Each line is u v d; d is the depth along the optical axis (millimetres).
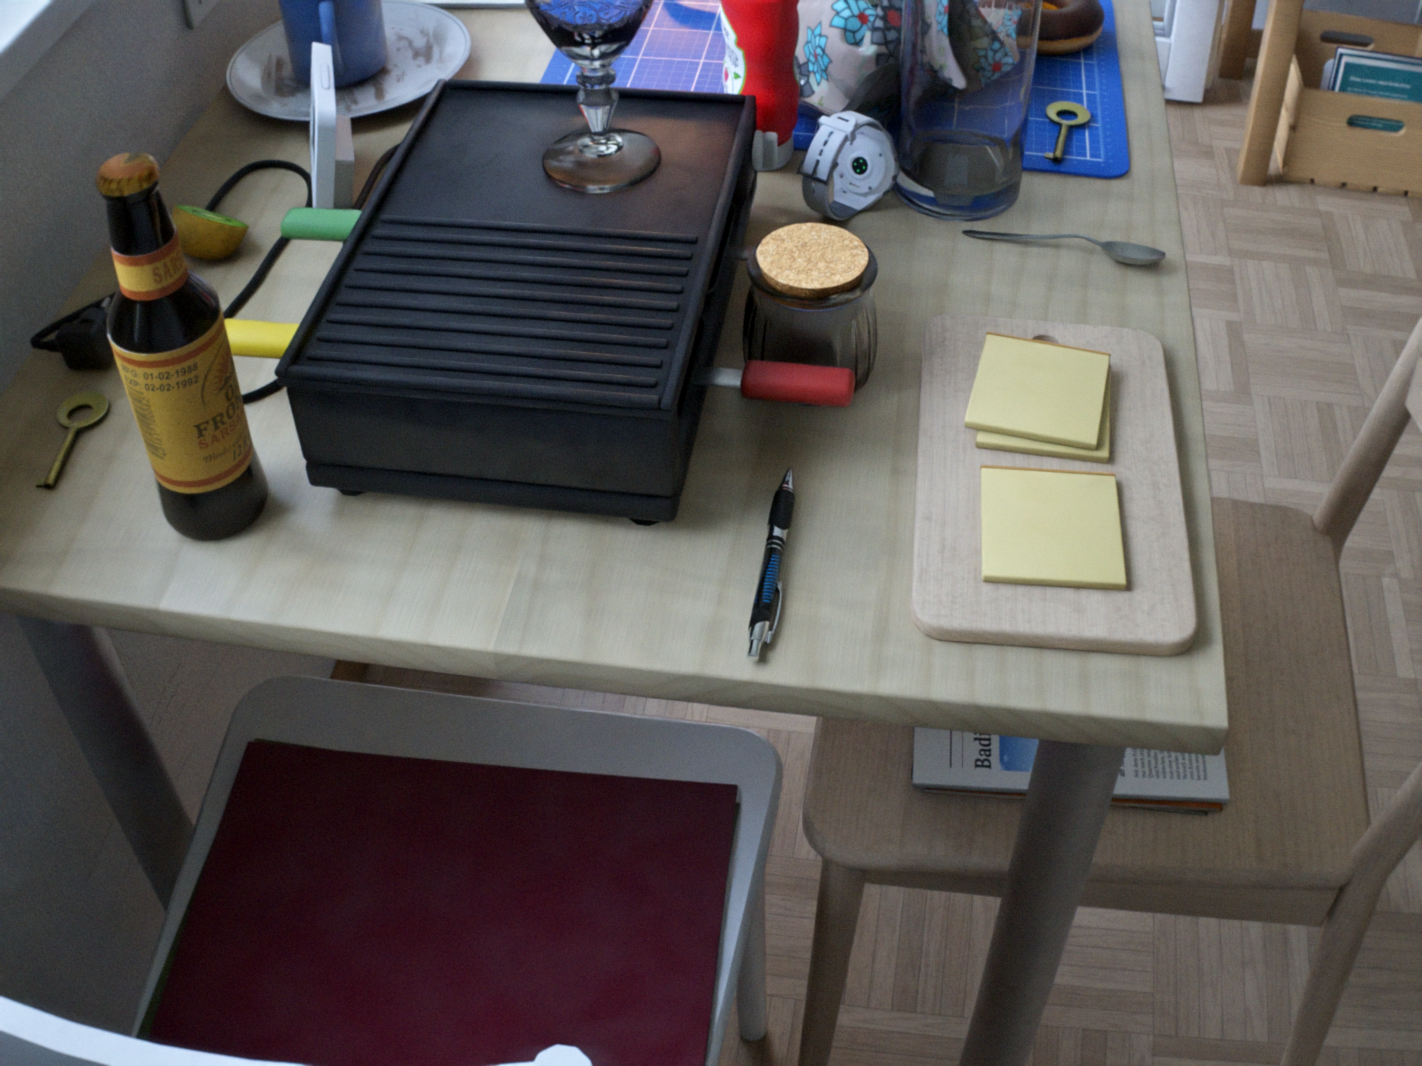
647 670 812
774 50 1027
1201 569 851
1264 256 2317
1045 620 812
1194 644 814
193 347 788
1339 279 2277
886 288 1031
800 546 869
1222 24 2725
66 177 1052
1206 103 2636
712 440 930
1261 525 1293
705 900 1049
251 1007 991
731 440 930
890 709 804
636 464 837
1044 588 828
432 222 925
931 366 956
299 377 827
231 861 1072
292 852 1078
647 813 1100
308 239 1019
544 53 1263
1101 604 819
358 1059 966
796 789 1660
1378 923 1516
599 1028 982
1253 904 1100
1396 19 2650
